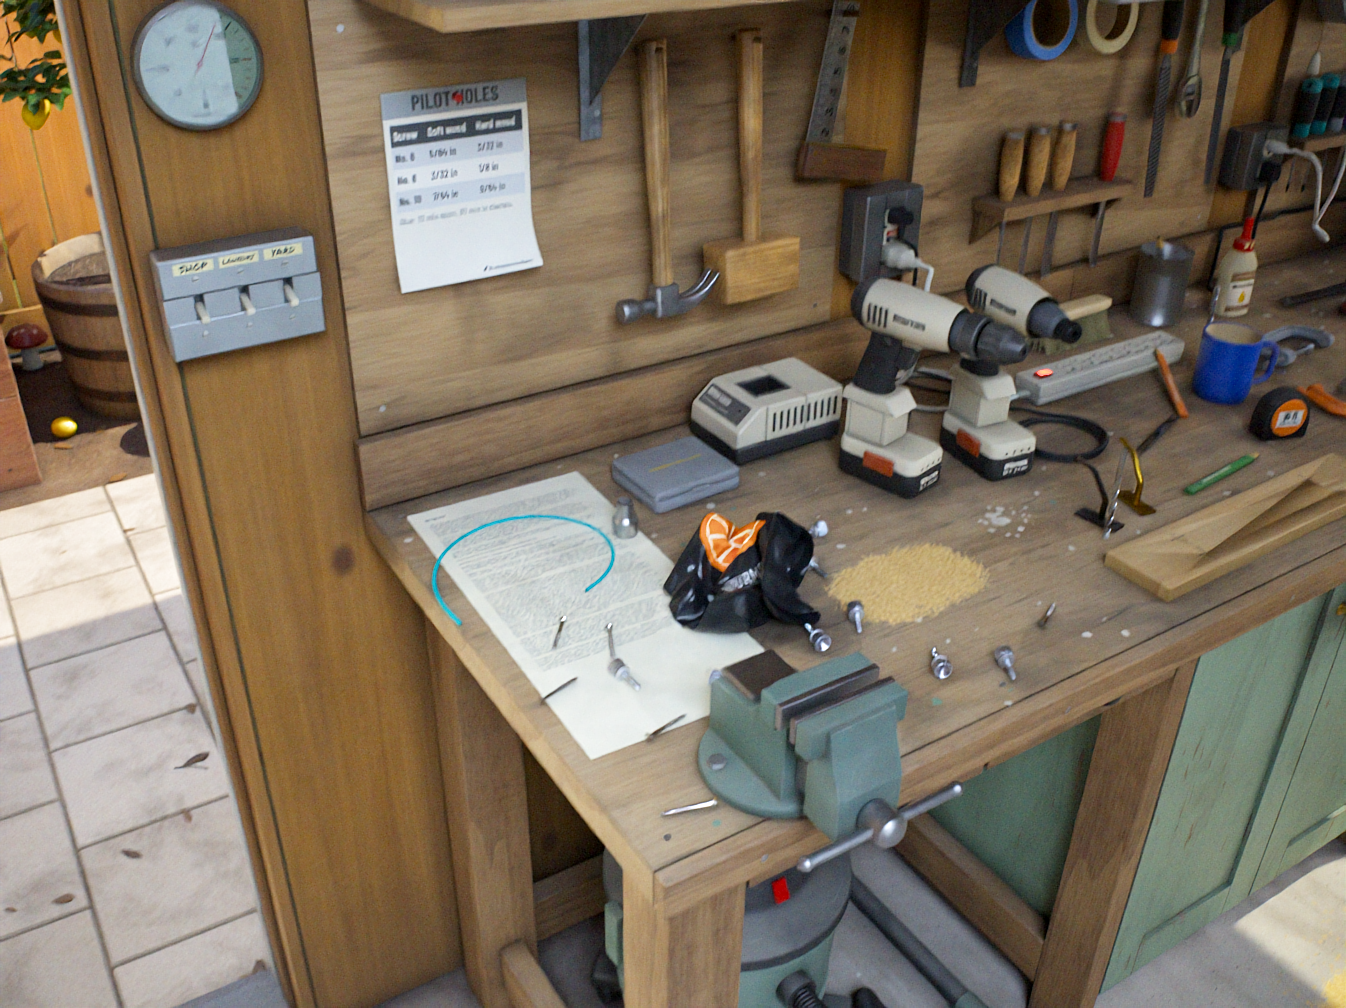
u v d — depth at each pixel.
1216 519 1.466
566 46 1.389
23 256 3.934
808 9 1.537
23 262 3.942
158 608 2.856
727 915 1.212
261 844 1.705
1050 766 1.808
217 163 1.254
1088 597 1.358
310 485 1.475
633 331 1.614
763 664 1.110
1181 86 1.919
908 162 1.751
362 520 1.535
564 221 1.487
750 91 1.486
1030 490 1.559
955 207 1.825
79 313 3.462
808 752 0.969
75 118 3.838
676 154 1.529
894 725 1.000
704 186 1.573
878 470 1.539
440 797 1.813
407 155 1.345
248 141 1.261
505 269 1.449
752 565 1.314
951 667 1.230
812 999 1.639
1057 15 1.732
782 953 1.613
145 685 2.611
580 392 1.587
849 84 1.637
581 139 1.446
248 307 1.271
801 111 1.601
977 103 1.757
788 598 1.314
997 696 1.211
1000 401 1.585
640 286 1.588
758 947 1.613
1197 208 2.140
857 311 1.485
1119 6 1.789
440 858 1.868
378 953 1.888
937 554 1.428
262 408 1.399
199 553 1.438
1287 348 1.892
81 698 2.570
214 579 1.462
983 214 1.830
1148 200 2.058
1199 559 1.391
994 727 1.173
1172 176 2.065
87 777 2.369
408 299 1.424
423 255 1.406
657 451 1.577
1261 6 1.941
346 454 1.482
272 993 1.951
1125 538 1.463
